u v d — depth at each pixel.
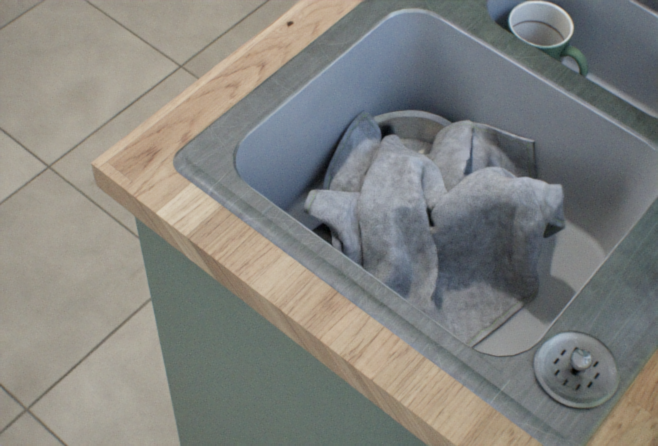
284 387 1.118
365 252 1.139
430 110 1.293
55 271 2.020
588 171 1.173
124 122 2.248
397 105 1.305
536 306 1.176
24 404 1.856
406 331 0.940
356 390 0.986
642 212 1.119
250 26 2.437
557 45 1.216
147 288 2.008
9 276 2.009
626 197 1.154
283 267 0.978
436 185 1.152
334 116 1.207
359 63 1.185
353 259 1.133
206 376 1.286
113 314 1.971
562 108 1.142
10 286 1.996
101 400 1.867
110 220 2.097
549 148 1.193
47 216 2.095
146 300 1.992
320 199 1.130
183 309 1.179
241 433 1.344
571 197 1.217
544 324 1.163
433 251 1.139
